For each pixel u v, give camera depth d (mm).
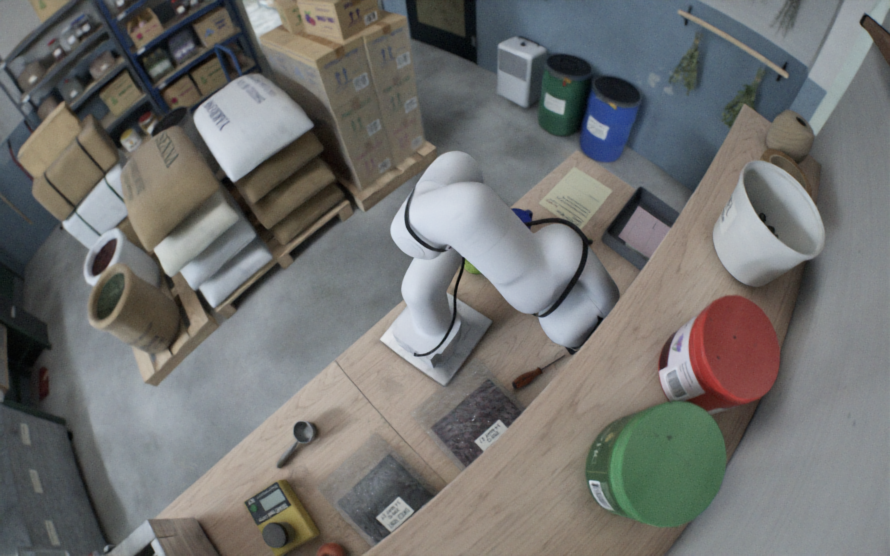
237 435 1634
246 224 1744
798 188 312
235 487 743
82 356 1898
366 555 277
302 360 1811
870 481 91
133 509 1402
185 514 701
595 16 1787
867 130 286
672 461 218
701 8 1246
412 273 649
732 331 257
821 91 897
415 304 653
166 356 1743
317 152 1744
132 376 1811
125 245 1643
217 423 1666
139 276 1752
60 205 1399
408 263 2028
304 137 1687
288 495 700
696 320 283
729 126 1457
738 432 289
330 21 1350
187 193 1363
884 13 426
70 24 1650
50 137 1195
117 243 1596
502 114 2564
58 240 2552
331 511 716
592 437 314
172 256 1455
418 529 288
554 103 2195
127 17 2083
